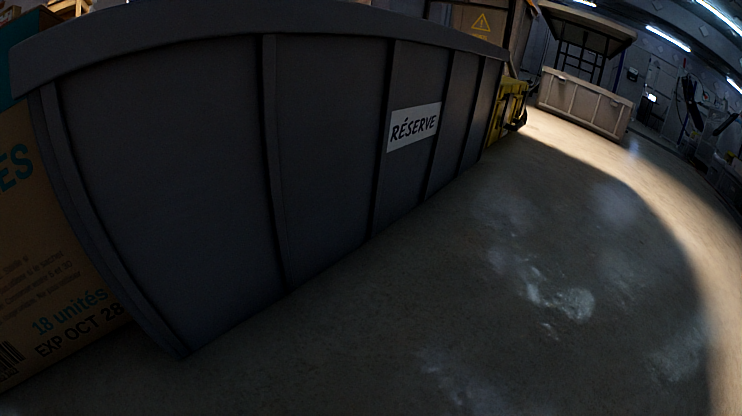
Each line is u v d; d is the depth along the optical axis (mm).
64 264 100
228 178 136
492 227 339
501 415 140
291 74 138
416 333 206
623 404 115
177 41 79
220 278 158
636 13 4814
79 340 111
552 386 154
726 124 773
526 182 467
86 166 71
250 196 153
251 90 124
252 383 152
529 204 400
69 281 104
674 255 294
